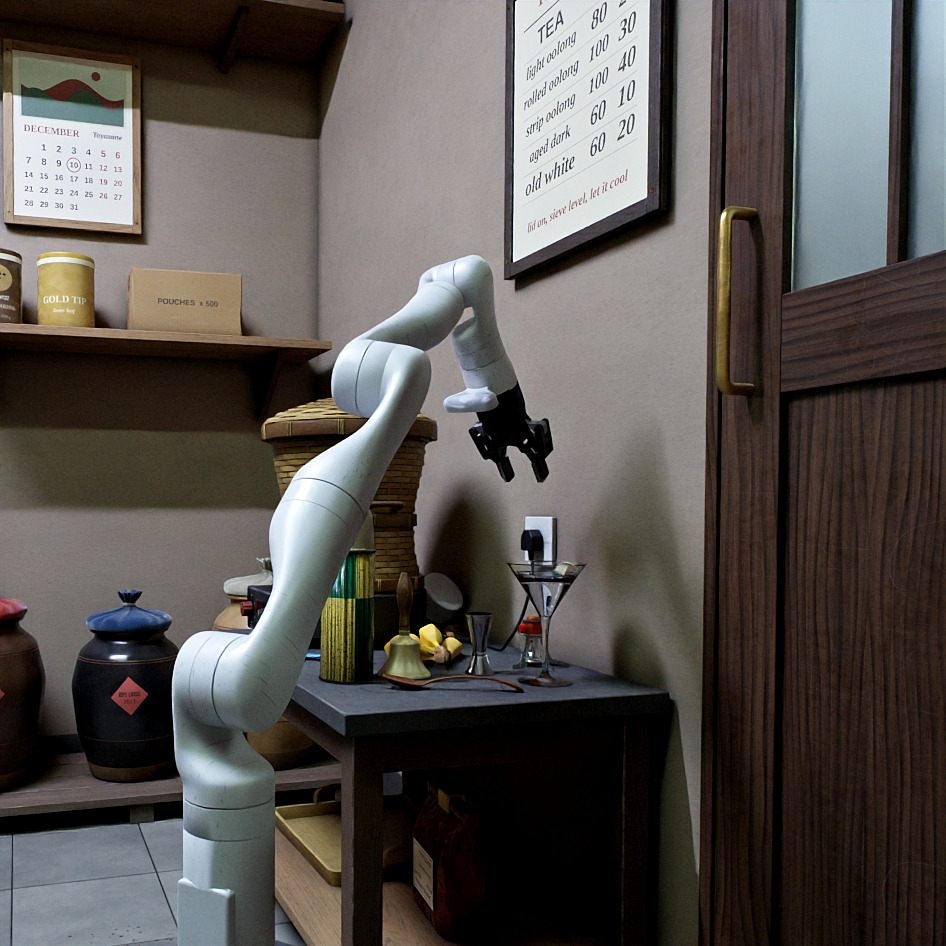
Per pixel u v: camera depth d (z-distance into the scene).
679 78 1.261
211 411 2.685
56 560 2.572
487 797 1.794
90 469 2.591
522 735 1.245
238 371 2.704
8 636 2.238
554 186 1.521
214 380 2.684
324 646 1.345
